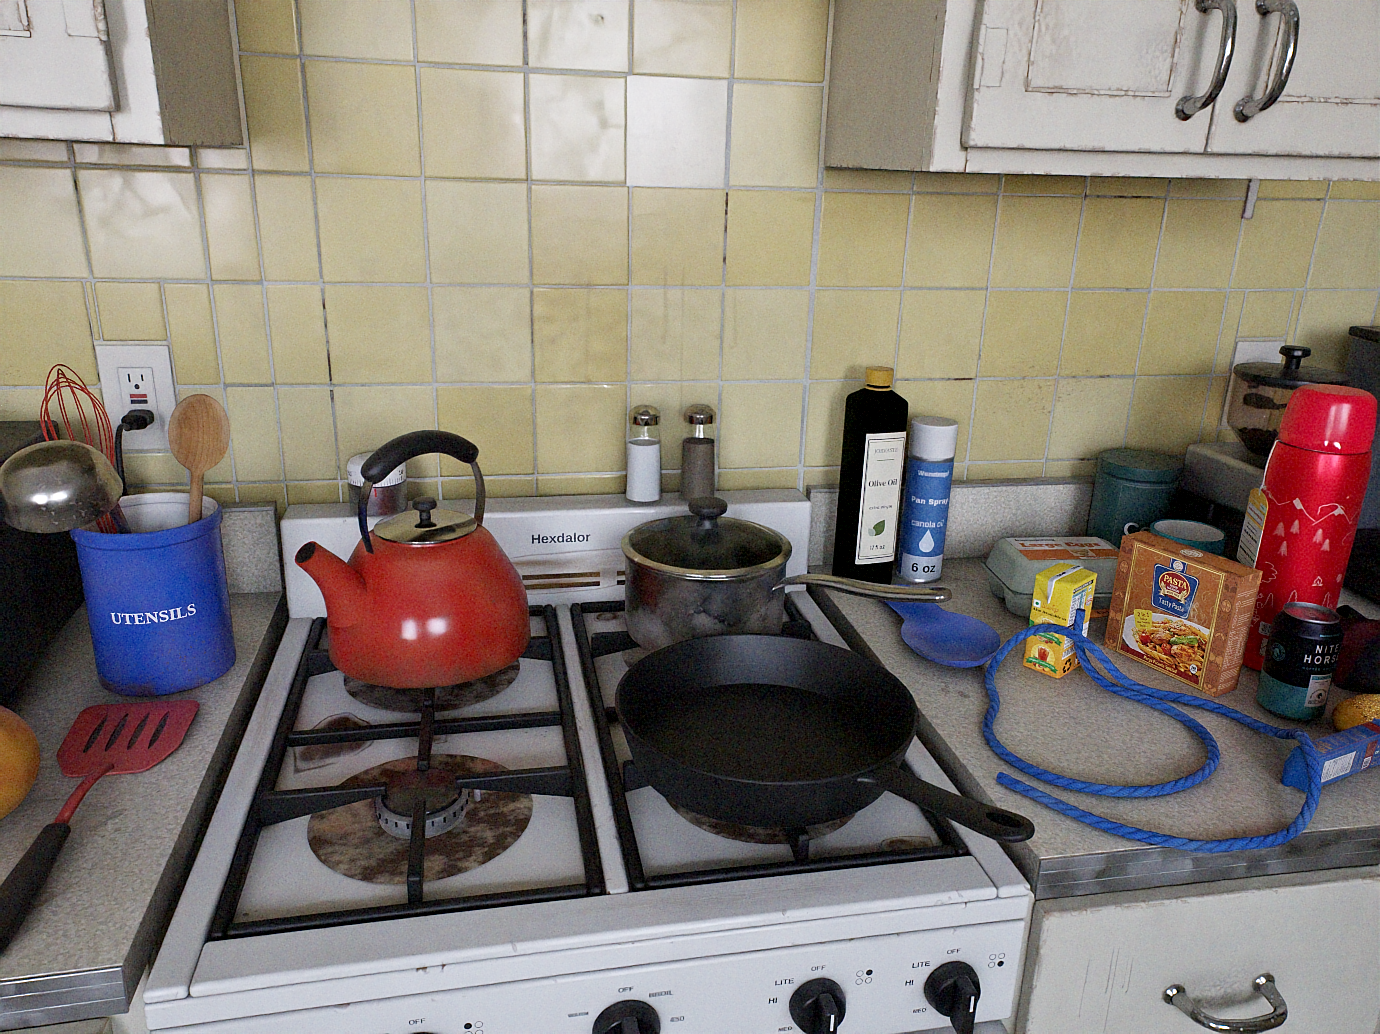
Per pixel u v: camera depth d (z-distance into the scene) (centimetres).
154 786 84.6
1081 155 94.8
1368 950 92.8
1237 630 103.0
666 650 96.7
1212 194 131.0
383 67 107.9
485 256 115.8
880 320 127.5
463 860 79.7
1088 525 135.3
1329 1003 94.0
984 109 89.6
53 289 108.4
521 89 111.1
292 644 111.1
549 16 109.4
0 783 76.1
